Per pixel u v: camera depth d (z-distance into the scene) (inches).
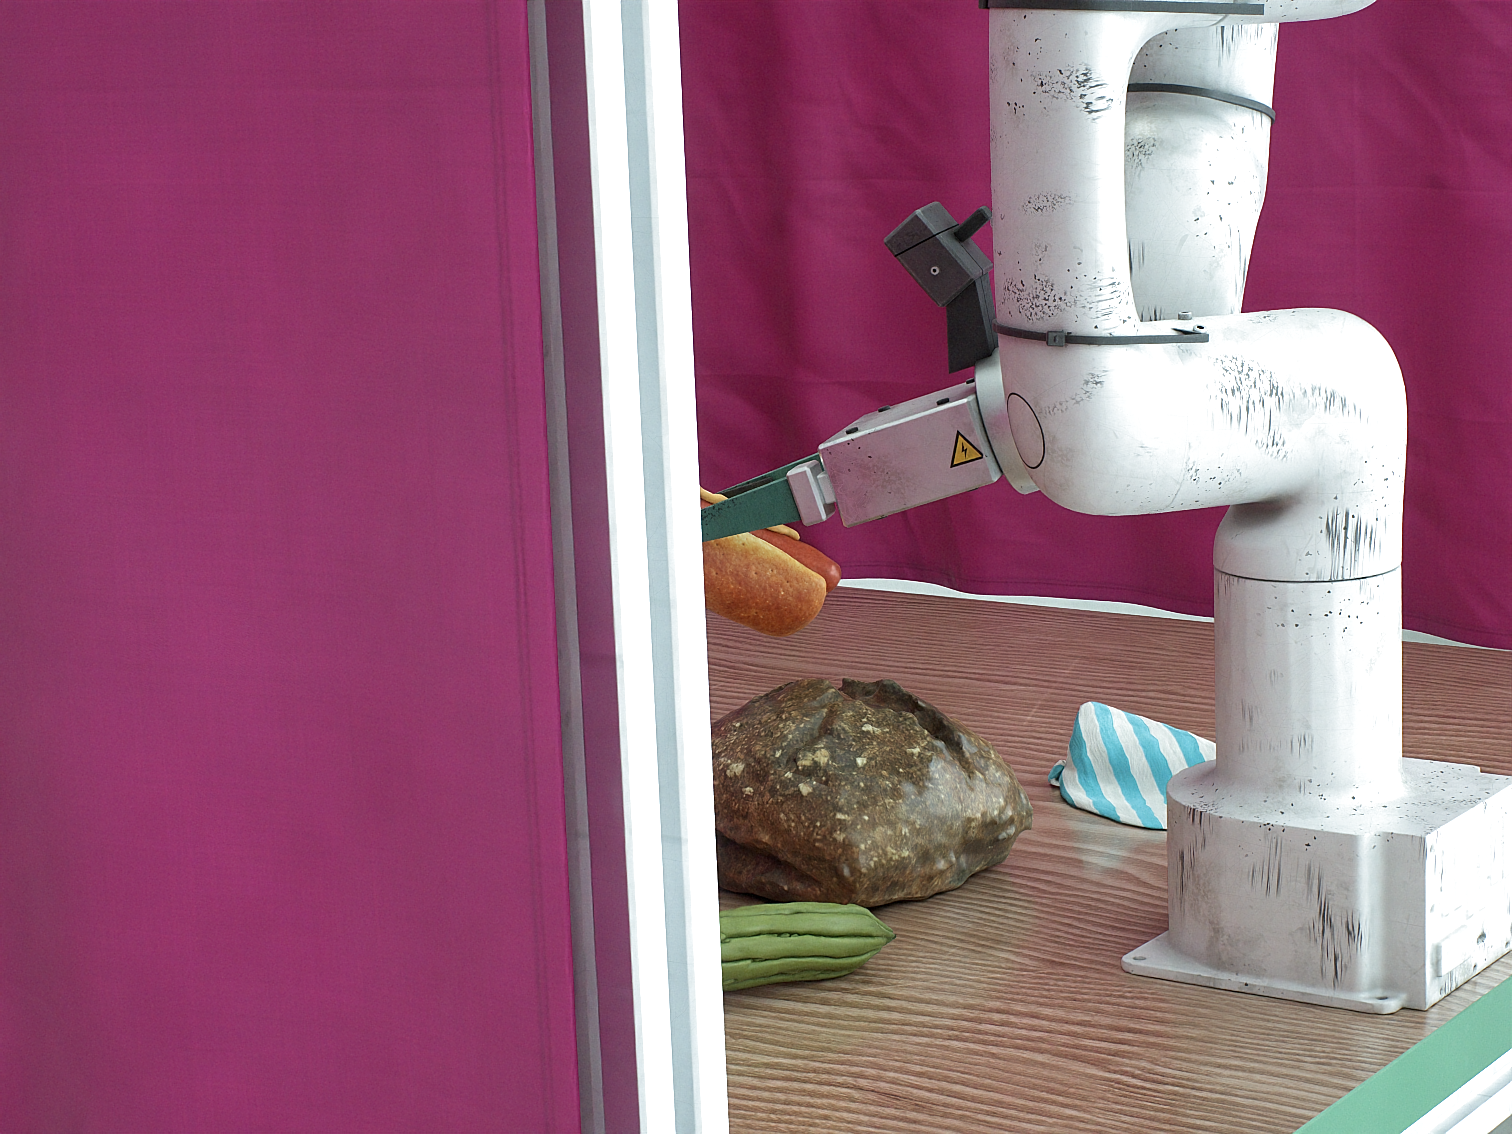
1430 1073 52.98
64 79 36.39
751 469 92.41
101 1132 39.03
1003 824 61.87
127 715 37.57
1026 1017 54.47
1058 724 73.76
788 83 88.49
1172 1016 54.20
